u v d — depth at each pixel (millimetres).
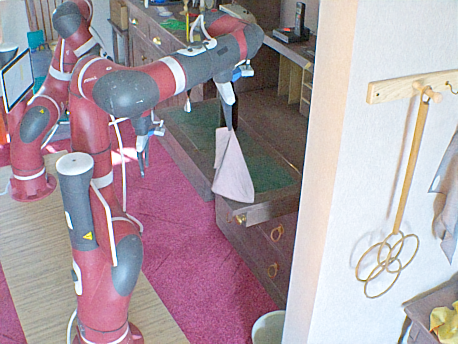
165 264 2586
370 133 1117
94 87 1123
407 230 1377
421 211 1363
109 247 1112
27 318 1512
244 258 2604
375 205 1253
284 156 2011
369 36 979
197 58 1192
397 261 1435
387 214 1296
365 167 1166
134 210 2945
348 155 1120
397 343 1723
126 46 3952
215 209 2811
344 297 1402
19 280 1646
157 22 3033
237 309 2348
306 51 2131
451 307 1546
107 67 1135
